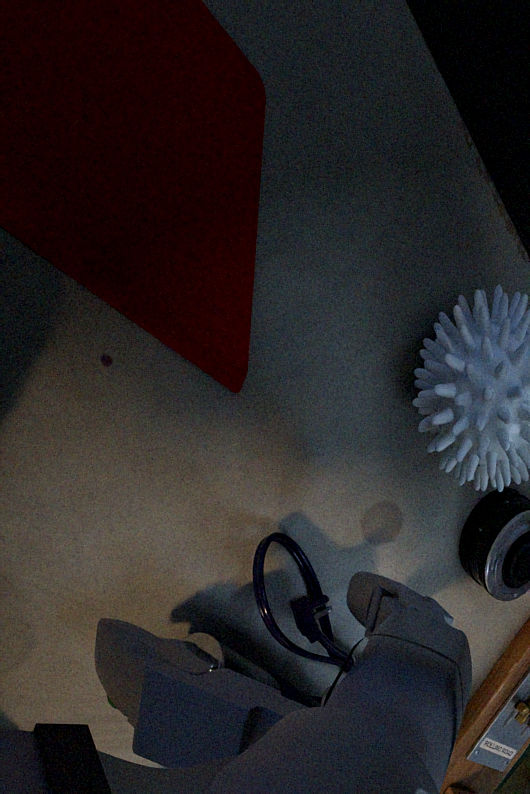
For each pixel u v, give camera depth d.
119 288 0.200
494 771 0.546
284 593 0.316
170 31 0.174
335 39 0.198
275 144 0.205
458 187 0.248
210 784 0.106
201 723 0.163
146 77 0.176
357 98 0.211
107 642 0.186
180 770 0.107
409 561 0.355
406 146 0.229
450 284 0.271
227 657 0.268
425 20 0.859
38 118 0.168
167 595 0.278
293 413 0.263
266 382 0.249
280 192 0.214
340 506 0.305
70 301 0.197
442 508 0.346
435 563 0.369
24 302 0.191
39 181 0.175
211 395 0.239
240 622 0.310
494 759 0.524
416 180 0.238
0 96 0.162
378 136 0.221
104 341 0.209
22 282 0.188
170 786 0.100
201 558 0.277
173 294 0.209
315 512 0.298
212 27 0.179
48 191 0.177
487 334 0.246
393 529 0.334
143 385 0.223
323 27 0.195
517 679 0.475
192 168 0.194
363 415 0.283
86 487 0.232
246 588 0.300
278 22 0.188
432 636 0.185
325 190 0.221
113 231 0.191
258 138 0.200
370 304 0.255
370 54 0.206
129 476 0.239
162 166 0.189
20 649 0.253
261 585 0.272
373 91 0.213
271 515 0.285
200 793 0.103
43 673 0.265
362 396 0.277
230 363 0.233
